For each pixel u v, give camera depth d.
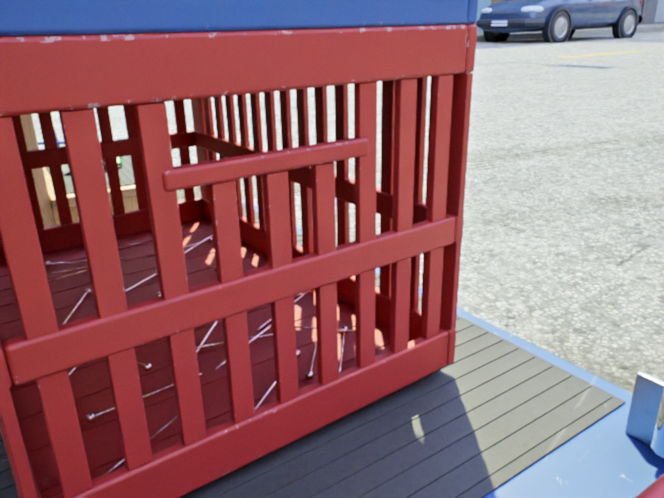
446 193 0.465
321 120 0.609
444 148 0.448
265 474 0.428
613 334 0.969
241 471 0.431
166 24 0.298
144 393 0.498
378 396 0.484
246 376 0.397
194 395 0.376
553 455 0.443
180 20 0.301
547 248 1.335
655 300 1.082
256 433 0.415
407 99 0.411
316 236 0.400
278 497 0.407
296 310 0.636
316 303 0.422
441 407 0.497
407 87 0.408
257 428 0.414
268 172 0.359
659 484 0.279
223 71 0.322
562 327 0.994
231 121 0.785
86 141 0.292
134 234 0.875
